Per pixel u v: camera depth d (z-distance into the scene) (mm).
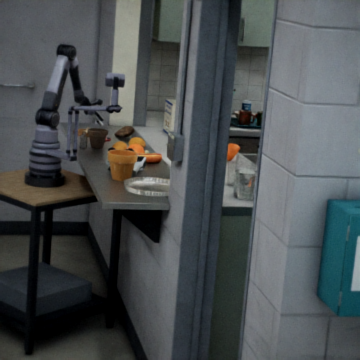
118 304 5155
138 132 5545
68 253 6087
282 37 2601
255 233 2790
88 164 4570
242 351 2891
